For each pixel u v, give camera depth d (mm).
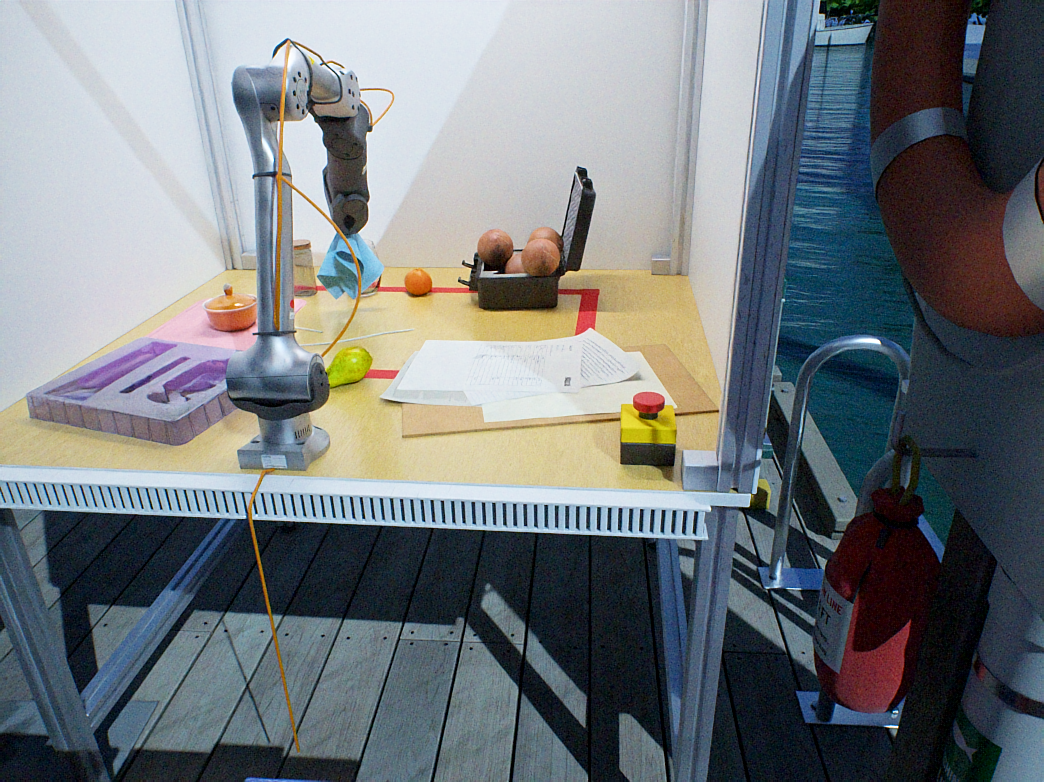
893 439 861
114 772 1430
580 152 1651
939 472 948
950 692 958
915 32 847
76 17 1280
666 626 1443
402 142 1679
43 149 1214
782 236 779
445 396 1156
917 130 839
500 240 1555
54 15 1229
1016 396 781
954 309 728
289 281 962
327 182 1346
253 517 961
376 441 1042
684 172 1617
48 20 1217
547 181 1684
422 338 1385
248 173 1743
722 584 983
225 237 1771
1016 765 841
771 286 802
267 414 971
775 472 2348
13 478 977
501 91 1614
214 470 981
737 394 858
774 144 751
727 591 987
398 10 1567
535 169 1675
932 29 837
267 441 992
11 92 1146
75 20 1277
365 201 1342
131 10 1425
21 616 1134
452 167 1691
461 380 1204
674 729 1232
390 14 1572
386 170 1708
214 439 1055
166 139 1548
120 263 1413
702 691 1077
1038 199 576
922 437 997
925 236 772
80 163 1299
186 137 1621
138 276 1468
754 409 864
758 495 2149
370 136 1680
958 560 932
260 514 959
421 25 1575
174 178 1580
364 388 1197
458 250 1771
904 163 843
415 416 1098
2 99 1129
